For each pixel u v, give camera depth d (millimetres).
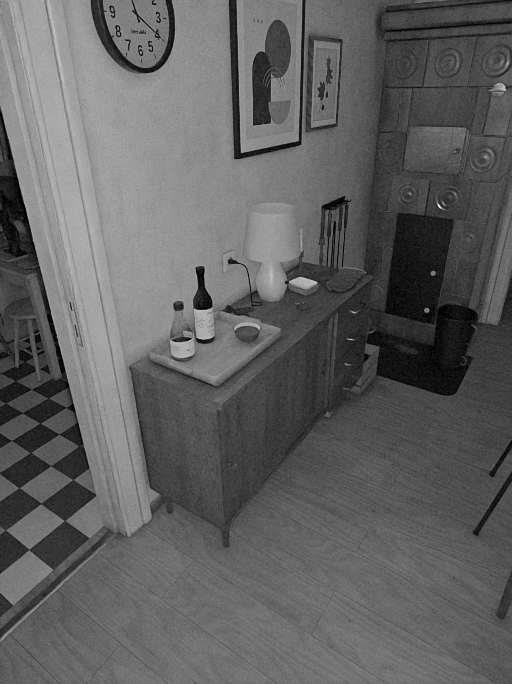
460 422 2601
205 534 1984
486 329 3555
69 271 1421
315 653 1564
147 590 1769
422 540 1940
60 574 1833
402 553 1889
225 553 1902
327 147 2604
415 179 2977
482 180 2770
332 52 2355
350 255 3297
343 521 2030
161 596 1747
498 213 3151
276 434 1985
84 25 1269
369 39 2697
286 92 2109
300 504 2116
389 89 2852
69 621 1672
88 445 1792
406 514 2057
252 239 2010
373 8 2641
